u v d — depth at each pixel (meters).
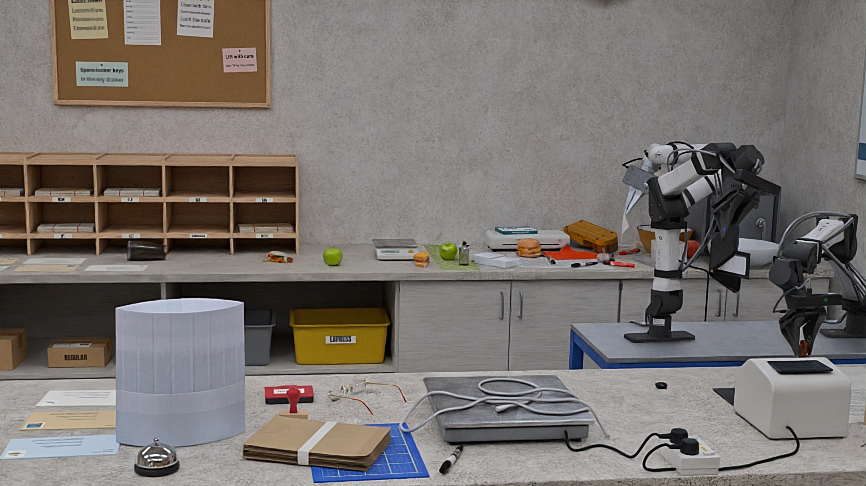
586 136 4.696
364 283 4.661
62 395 2.403
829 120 4.405
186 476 1.956
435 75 4.560
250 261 4.187
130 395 2.085
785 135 4.798
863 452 2.152
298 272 3.987
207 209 4.508
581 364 3.170
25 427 2.190
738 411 2.354
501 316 4.104
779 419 2.201
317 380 2.566
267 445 2.035
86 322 4.528
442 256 4.282
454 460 2.040
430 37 4.528
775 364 2.255
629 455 2.091
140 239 4.492
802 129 4.638
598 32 4.622
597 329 3.109
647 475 2.006
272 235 4.334
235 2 4.383
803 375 2.222
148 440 2.094
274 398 2.378
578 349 3.160
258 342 4.115
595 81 4.658
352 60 4.501
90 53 4.342
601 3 4.601
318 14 4.449
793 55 4.719
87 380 2.529
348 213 4.614
